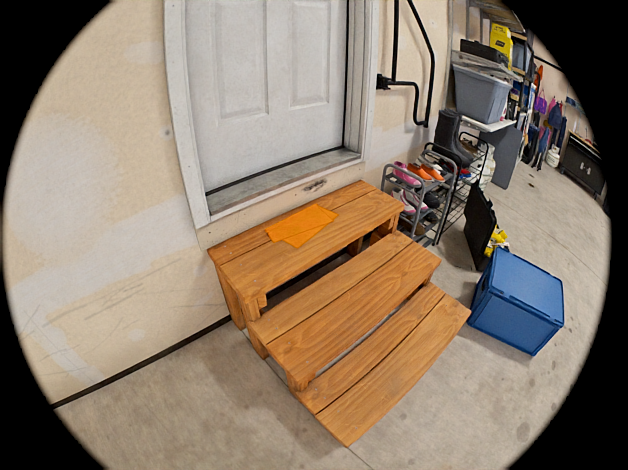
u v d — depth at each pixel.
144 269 0.943
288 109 1.125
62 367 0.778
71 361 0.813
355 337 0.987
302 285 1.627
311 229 1.192
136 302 0.978
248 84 0.946
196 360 1.227
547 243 1.898
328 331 1.010
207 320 1.314
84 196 0.655
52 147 0.497
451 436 0.879
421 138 1.778
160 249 0.957
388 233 1.463
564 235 1.997
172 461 0.787
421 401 1.053
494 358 1.164
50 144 0.487
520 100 2.027
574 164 3.067
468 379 1.100
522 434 0.752
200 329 1.312
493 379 1.066
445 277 1.653
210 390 1.109
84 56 0.426
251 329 1.042
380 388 0.978
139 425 0.892
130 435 0.834
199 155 0.979
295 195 1.271
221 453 0.867
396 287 1.169
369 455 0.873
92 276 0.786
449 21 1.292
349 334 0.998
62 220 0.622
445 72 1.579
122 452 0.743
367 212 1.292
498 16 1.355
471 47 1.296
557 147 3.477
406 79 1.357
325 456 0.883
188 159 0.831
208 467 0.801
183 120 0.748
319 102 1.216
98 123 0.583
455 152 1.550
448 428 0.916
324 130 1.320
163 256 0.980
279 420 1.019
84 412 0.838
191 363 1.210
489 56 1.224
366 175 1.566
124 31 0.470
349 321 1.043
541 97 3.400
